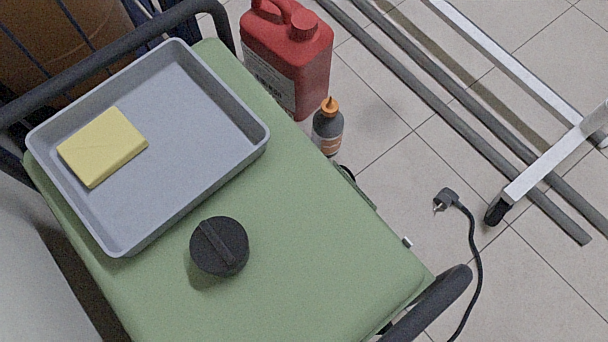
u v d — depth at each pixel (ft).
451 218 3.238
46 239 2.597
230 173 1.887
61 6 2.213
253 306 1.766
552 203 3.199
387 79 3.679
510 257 3.132
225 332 1.730
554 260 3.124
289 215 1.904
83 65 2.006
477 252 3.107
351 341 1.739
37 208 2.829
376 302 1.774
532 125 3.520
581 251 3.148
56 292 2.217
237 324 1.740
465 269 1.729
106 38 2.813
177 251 1.847
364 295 1.781
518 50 3.786
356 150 3.440
